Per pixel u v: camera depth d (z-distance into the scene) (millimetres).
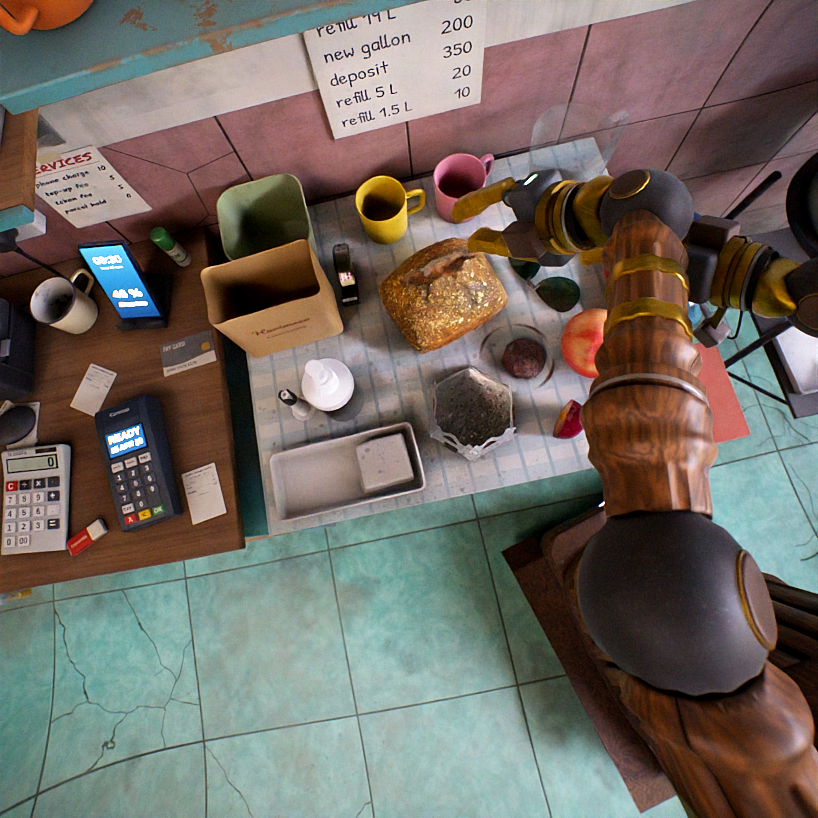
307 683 1413
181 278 950
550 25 708
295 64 691
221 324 730
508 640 1389
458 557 1463
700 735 272
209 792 1365
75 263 986
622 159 1048
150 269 963
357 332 881
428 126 852
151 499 805
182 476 844
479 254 838
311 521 802
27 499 843
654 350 348
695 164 1115
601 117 914
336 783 1336
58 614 1540
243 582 1509
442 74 750
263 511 956
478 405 805
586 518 1273
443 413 808
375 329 879
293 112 769
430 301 793
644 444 311
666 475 305
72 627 1525
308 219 817
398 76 738
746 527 1395
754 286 492
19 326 906
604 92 855
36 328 956
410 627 1425
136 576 1548
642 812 1187
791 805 274
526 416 809
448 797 1300
